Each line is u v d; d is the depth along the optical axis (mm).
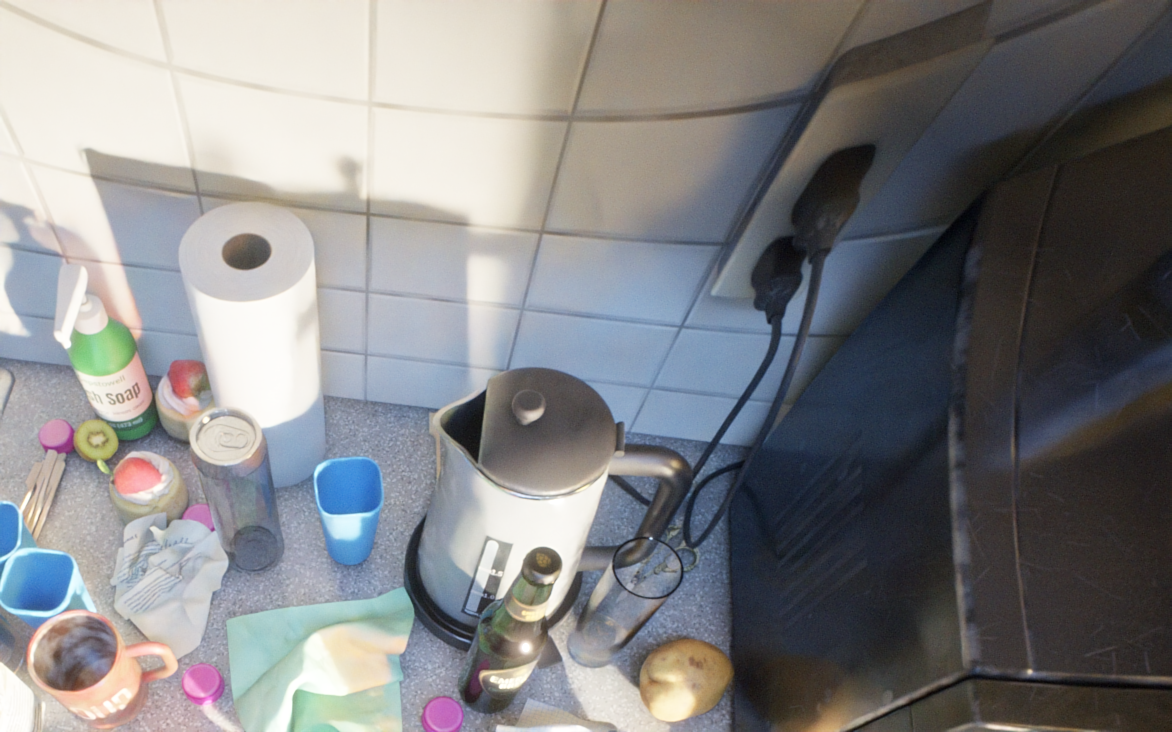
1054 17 533
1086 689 416
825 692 548
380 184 600
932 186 583
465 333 723
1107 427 464
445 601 690
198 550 744
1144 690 416
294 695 686
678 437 809
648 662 676
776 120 545
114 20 550
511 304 685
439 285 677
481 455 541
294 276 582
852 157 529
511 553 595
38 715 688
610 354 720
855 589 529
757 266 588
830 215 526
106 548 767
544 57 522
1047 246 504
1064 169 518
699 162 563
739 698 685
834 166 530
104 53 565
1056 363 479
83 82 582
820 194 532
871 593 511
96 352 700
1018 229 509
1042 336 486
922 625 458
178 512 764
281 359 633
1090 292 492
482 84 535
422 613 719
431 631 731
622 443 544
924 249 616
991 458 461
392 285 685
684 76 527
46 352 830
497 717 706
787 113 543
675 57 520
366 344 754
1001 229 511
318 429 752
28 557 661
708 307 660
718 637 733
